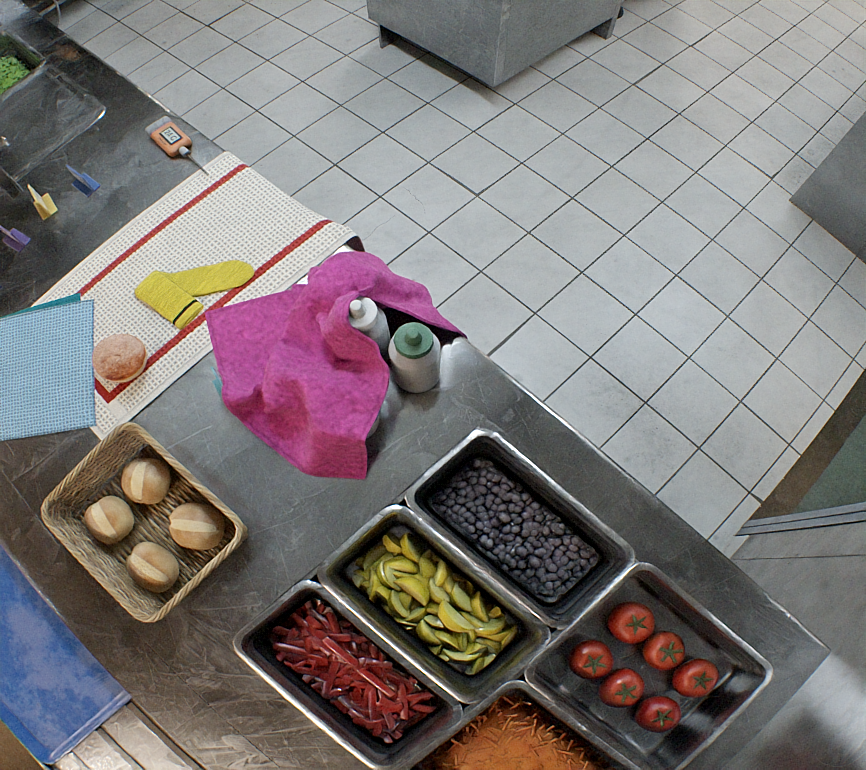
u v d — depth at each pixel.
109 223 1.126
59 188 1.157
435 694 0.969
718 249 2.089
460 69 2.330
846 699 0.739
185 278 1.074
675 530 0.954
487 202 2.144
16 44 1.347
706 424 1.914
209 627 0.919
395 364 0.903
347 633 0.968
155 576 0.889
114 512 0.917
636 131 2.238
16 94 1.250
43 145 1.194
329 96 2.296
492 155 2.201
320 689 0.951
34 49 1.298
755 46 2.404
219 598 0.933
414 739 0.893
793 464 1.871
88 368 1.034
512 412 1.012
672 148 2.214
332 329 0.898
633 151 2.208
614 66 2.339
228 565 0.948
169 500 0.971
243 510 0.973
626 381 1.956
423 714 0.943
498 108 2.266
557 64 2.339
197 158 1.164
